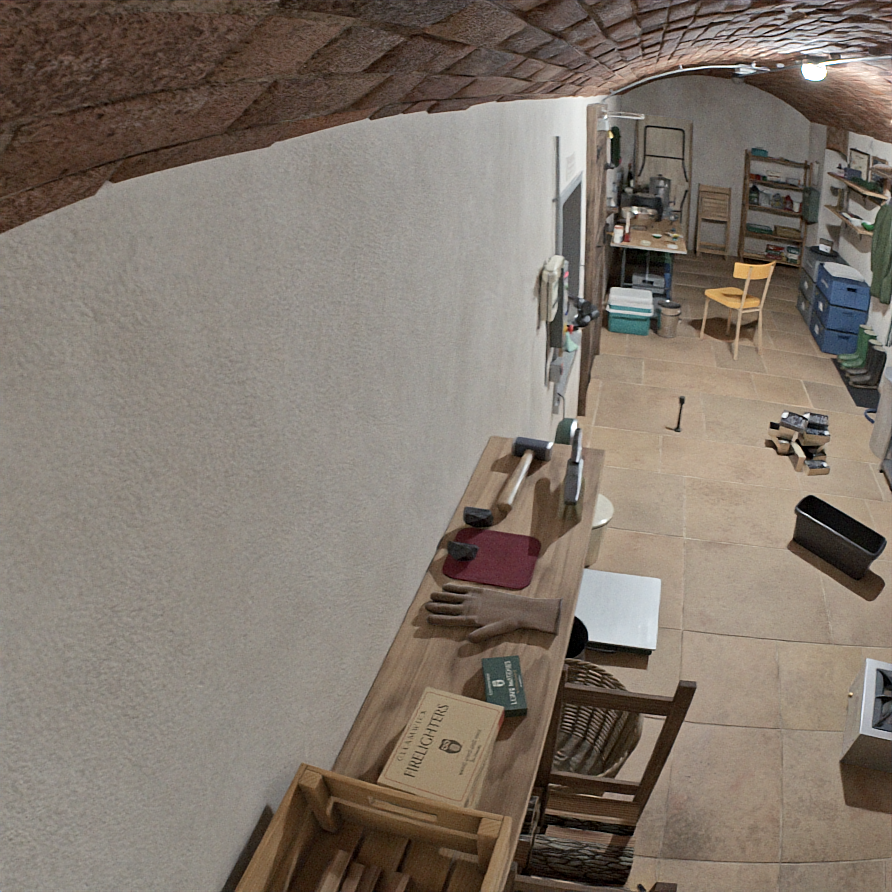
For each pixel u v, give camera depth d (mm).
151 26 216
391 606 1075
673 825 1830
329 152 661
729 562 2949
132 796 440
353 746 909
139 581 459
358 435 861
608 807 1461
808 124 6469
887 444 3408
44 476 353
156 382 459
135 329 425
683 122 7010
